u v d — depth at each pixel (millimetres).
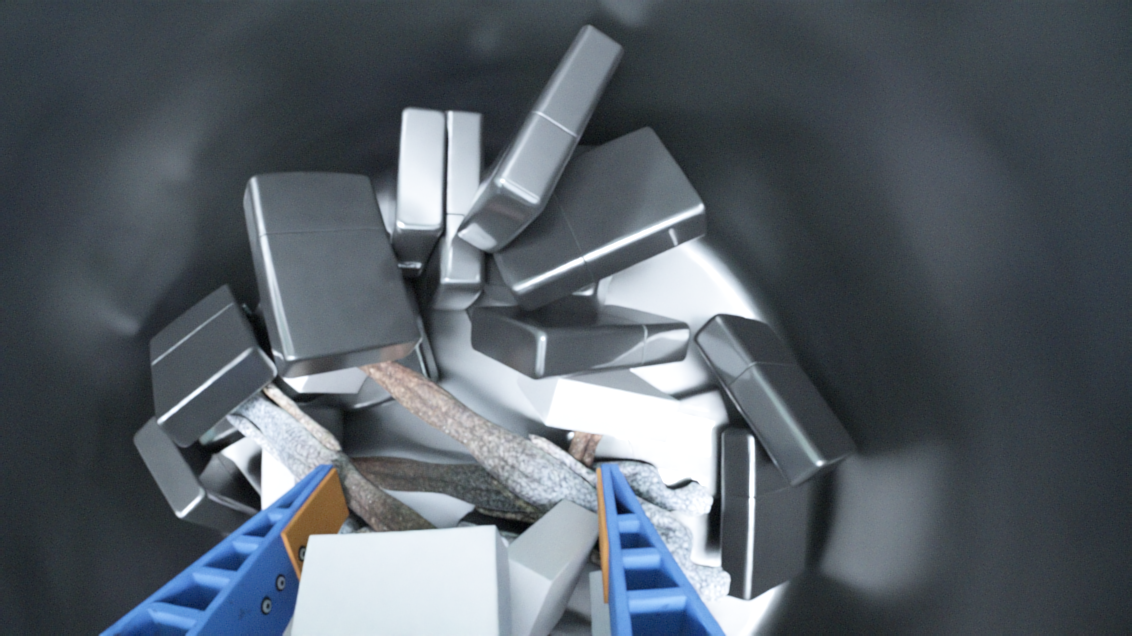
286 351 106
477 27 129
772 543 148
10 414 104
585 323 134
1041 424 79
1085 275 65
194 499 124
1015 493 86
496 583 77
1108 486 64
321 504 111
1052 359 75
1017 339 83
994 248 83
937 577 105
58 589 109
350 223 131
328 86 140
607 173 139
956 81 72
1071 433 72
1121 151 52
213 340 133
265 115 138
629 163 139
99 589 122
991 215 80
